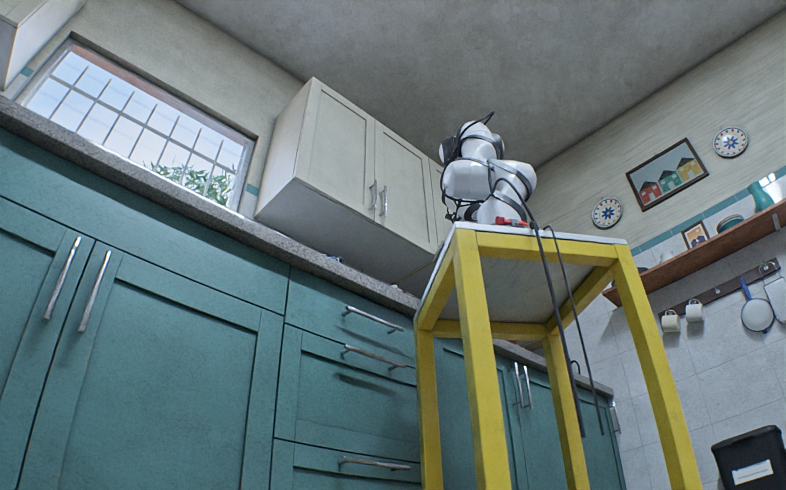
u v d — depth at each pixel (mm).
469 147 1300
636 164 2626
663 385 722
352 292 1255
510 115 2878
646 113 2694
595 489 1723
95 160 829
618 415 2126
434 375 1044
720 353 1859
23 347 621
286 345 1021
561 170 3078
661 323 2054
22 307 652
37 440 575
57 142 781
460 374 1437
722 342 1871
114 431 680
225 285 977
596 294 1002
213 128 2063
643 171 2560
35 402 599
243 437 849
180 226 958
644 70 2563
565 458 993
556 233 891
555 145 3087
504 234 866
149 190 910
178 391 800
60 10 1399
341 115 2146
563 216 2917
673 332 2081
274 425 905
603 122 2913
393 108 2822
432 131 2980
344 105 2201
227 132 2089
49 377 633
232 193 1951
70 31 1581
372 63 2554
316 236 2002
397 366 1190
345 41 2430
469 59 2543
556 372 1100
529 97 2761
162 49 1930
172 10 2091
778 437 1334
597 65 2554
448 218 2079
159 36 1949
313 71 2579
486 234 858
